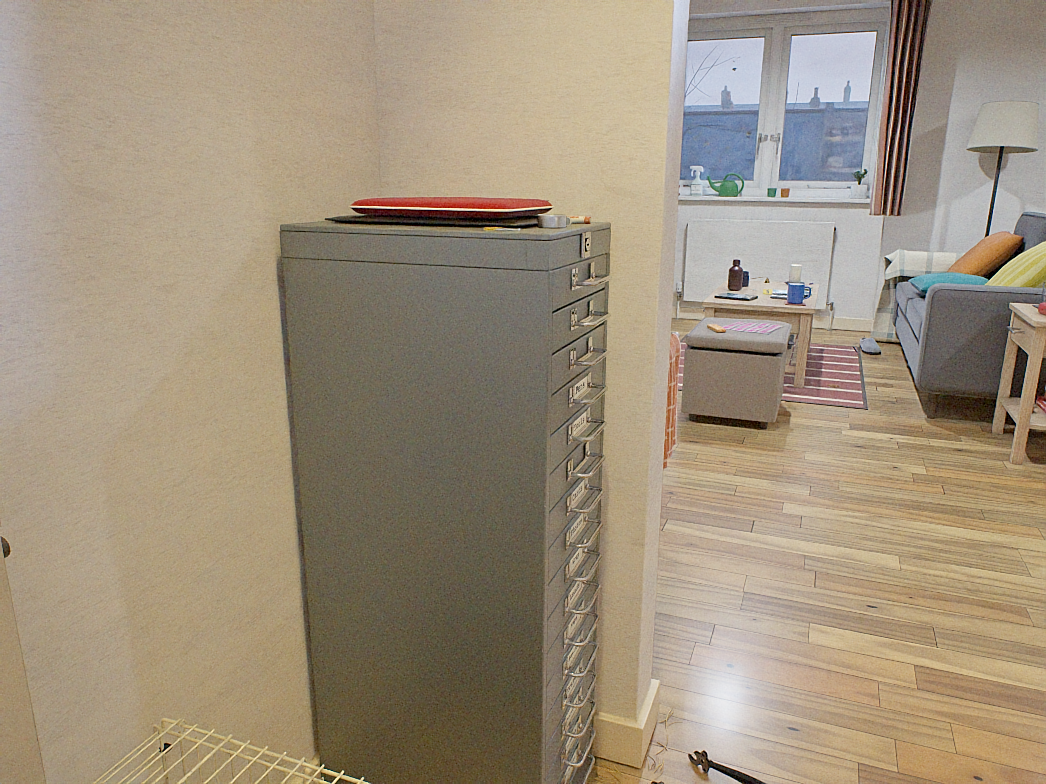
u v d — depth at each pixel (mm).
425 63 1240
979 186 5031
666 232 1201
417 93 1257
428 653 1152
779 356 3213
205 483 1007
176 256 924
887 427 3361
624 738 1398
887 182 5006
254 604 1123
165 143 892
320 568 1188
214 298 988
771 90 5477
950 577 2094
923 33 4756
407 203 1062
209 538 1024
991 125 4660
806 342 3895
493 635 1101
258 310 1068
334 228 1032
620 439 1276
